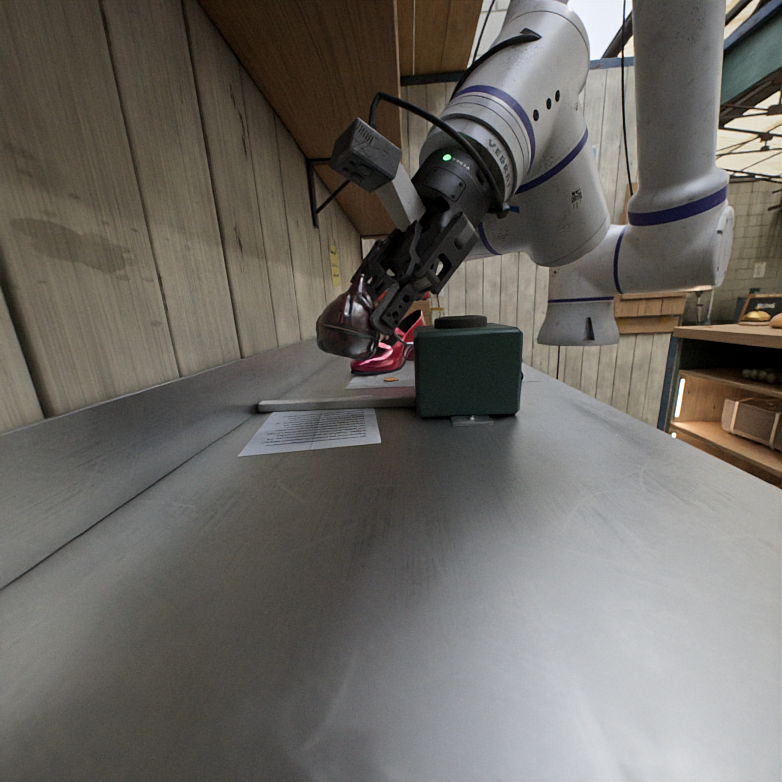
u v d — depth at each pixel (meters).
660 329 2.149
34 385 0.183
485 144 0.275
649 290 0.755
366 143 0.245
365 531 0.183
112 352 0.226
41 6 0.189
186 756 0.092
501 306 2.186
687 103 0.552
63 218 0.197
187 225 0.311
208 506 0.215
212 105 0.357
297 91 0.478
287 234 0.567
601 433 0.297
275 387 0.476
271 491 0.230
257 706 0.103
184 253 0.305
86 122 0.214
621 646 0.115
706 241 0.633
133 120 0.253
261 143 0.477
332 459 0.274
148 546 0.180
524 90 0.280
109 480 0.213
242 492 0.230
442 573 0.151
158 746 0.095
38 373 0.183
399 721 0.098
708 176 0.604
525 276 2.133
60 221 0.195
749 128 5.011
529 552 0.161
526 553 0.160
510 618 0.128
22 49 0.178
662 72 0.545
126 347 0.238
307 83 0.463
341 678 0.110
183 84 0.312
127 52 0.249
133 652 0.122
